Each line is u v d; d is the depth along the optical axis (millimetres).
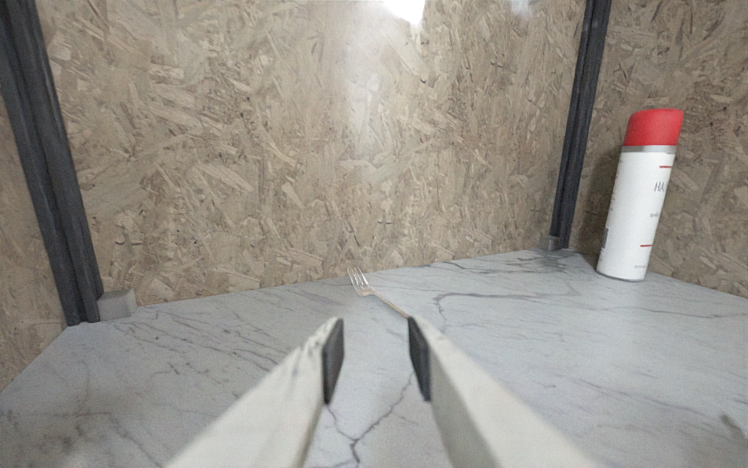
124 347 313
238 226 422
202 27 355
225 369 282
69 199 324
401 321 367
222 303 409
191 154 381
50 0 303
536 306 407
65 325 346
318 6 396
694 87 464
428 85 482
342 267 500
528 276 511
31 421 225
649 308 404
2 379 255
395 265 539
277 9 380
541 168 622
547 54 559
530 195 628
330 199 464
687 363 295
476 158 553
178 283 410
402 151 492
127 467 192
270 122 407
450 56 485
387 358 299
